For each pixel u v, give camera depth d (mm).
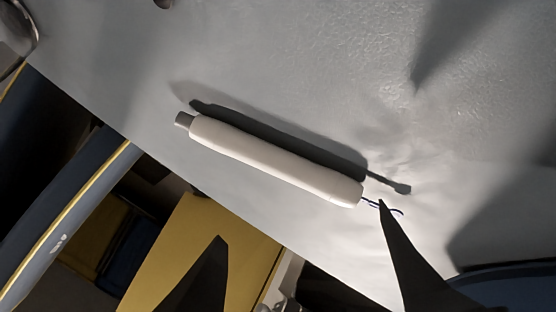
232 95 178
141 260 2593
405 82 122
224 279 174
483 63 98
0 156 314
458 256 218
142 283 1309
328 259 340
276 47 137
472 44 95
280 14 121
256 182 256
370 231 244
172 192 2410
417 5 94
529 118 104
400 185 180
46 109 423
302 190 235
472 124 122
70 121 637
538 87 92
